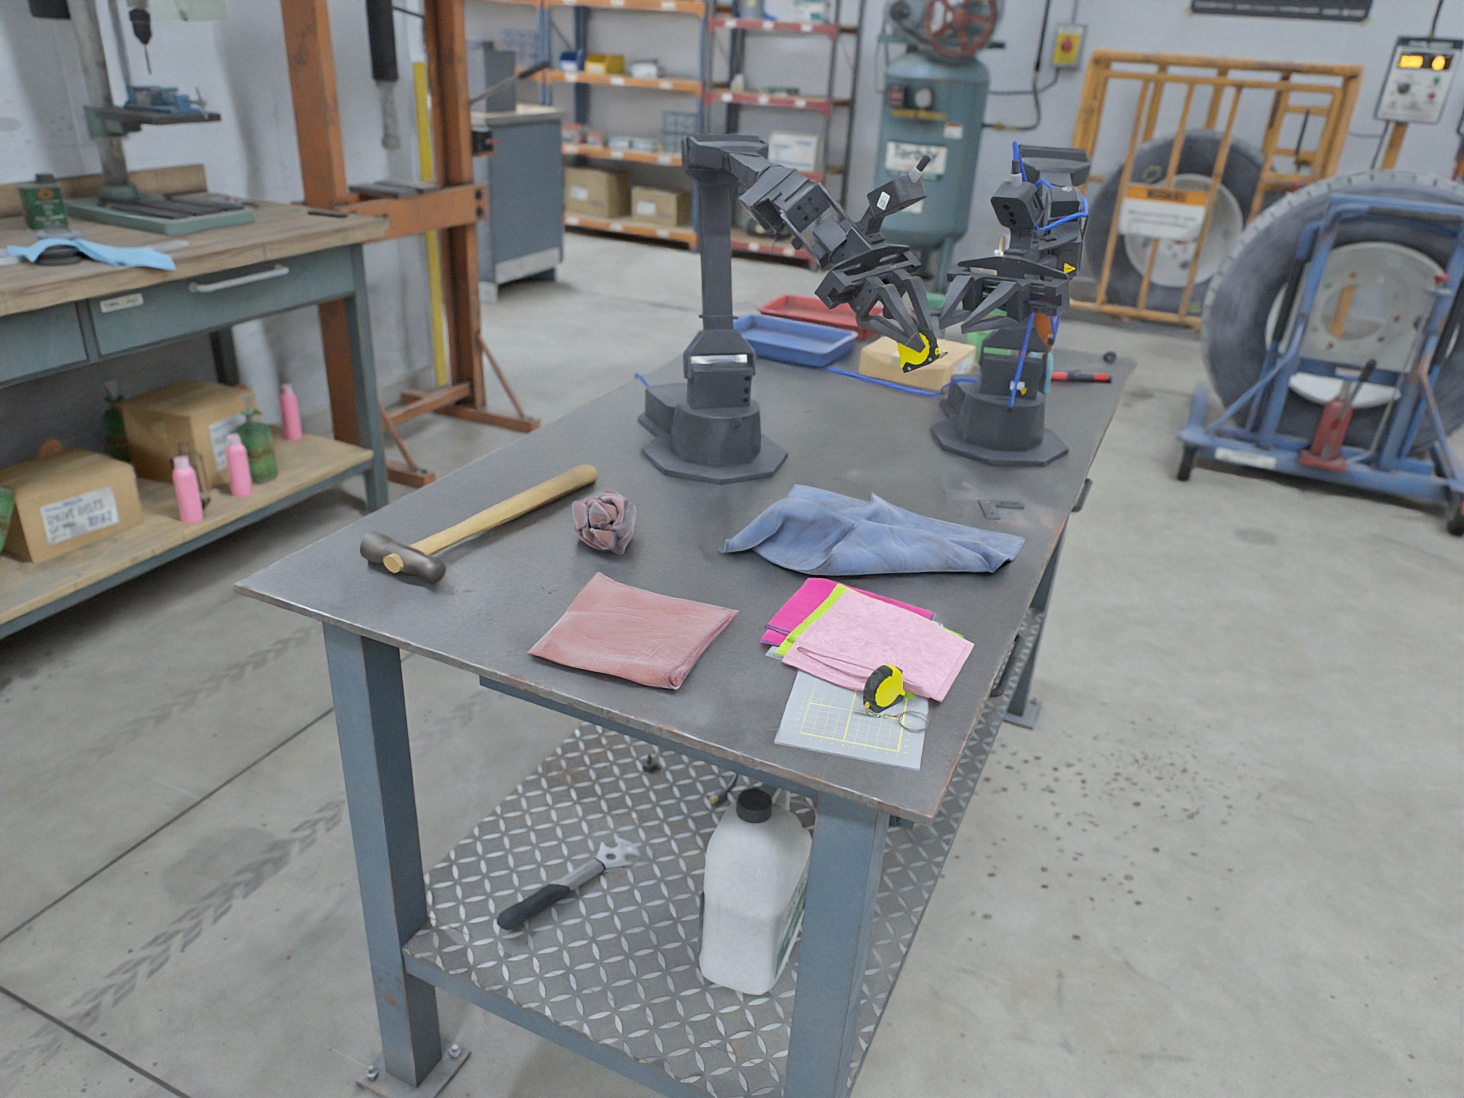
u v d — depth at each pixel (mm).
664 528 1350
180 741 2262
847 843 1010
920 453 1638
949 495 1495
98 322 2304
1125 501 3724
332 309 3352
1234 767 2376
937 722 1002
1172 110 6110
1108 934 1911
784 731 972
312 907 1869
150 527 2665
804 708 1006
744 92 6728
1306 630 2959
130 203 2758
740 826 1294
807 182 1156
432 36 3544
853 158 6998
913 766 936
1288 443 3944
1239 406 3839
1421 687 2722
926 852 1647
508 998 1365
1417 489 3733
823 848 1026
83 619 2675
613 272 6583
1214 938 1916
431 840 2035
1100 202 5947
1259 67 5196
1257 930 1939
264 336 3584
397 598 1156
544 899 1484
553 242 6122
